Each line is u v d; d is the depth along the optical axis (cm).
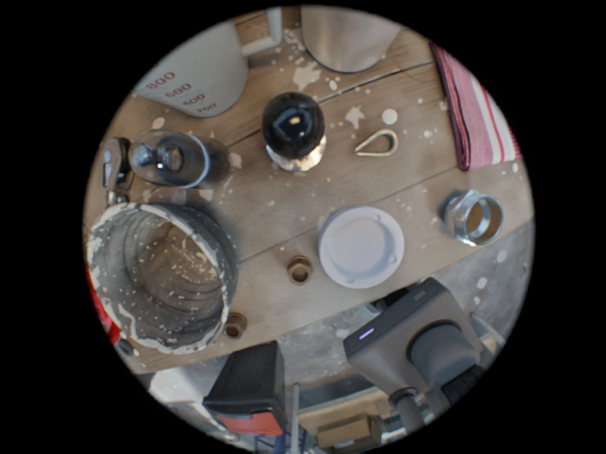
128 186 21.6
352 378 142.1
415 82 20.2
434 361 35.2
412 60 19.5
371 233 24.1
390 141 21.9
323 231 22.3
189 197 23.0
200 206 23.3
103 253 16.3
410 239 24.9
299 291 26.4
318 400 148.2
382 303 90.1
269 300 26.7
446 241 25.1
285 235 24.4
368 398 113.4
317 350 133.8
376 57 17.4
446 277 121.9
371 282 23.4
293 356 134.9
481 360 43.4
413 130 21.6
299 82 20.0
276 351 120.5
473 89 19.2
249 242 24.6
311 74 19.8
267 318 27.4
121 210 14.4
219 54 12.7
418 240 24.9
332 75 20.0
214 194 23.0
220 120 20.9
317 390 144.8
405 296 47.0
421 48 19.0
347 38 14.0
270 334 28.1
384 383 45.8
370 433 102.1
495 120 20.1
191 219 15.8
